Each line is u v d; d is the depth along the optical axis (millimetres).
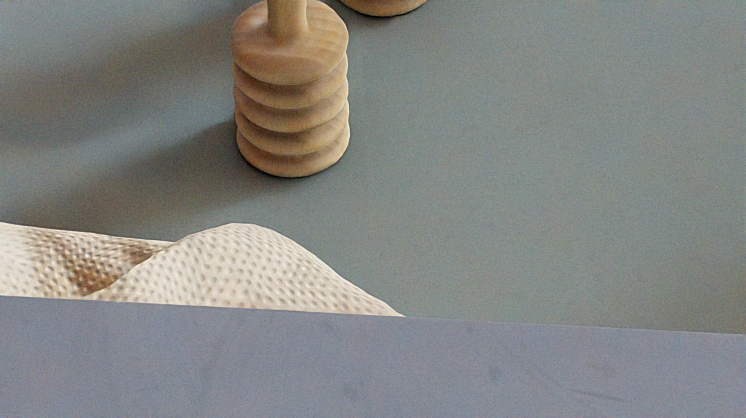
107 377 143
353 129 352
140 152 348
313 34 330
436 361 149
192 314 156
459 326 157
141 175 344
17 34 369
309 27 331
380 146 349
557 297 325
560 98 357
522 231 335
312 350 150
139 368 145
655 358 153
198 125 352
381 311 270
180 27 370
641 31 369
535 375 148
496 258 331
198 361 147
